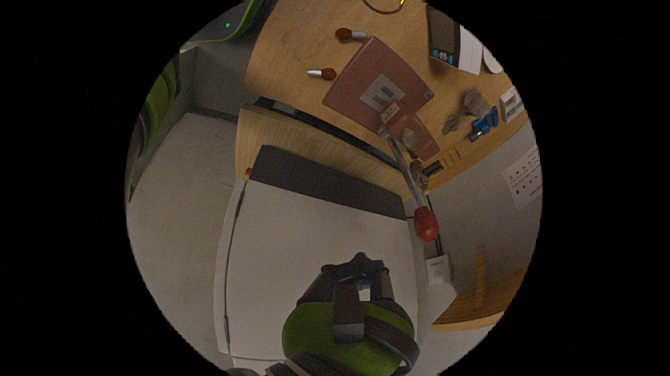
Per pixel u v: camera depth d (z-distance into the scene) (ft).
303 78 0.656
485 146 0.894
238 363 0.237
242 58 1.861
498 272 0.575
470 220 1.035
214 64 1.718
